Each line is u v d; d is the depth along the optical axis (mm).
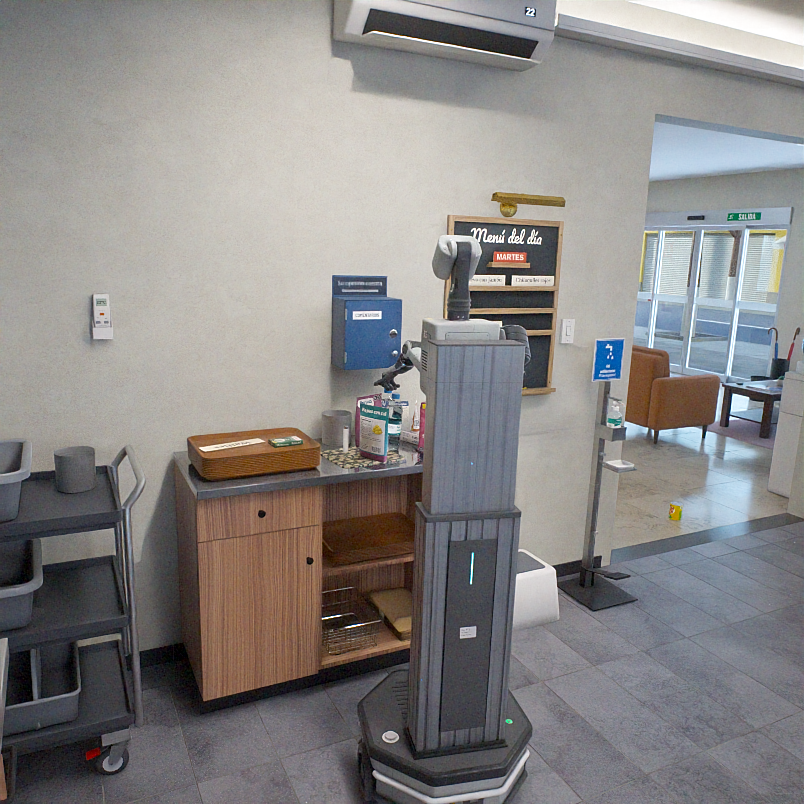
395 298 2784
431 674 1889
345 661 2629
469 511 1824
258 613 2405
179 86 2366
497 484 1825
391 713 2118
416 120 2765
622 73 3150
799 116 3709
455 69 2793
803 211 8265
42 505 2059
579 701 2604
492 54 2623
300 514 2397
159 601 2711
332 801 2094
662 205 10173
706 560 3862
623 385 3547
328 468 2461
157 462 2598
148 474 2592
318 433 2860
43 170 2242
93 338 2385
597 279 3331
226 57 2412
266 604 2411
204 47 2374
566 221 3183
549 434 3399
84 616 2082
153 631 2726
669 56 3195
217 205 2502
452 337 1829
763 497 4924
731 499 4864
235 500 2284
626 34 2997
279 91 2513
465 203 2937
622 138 3225
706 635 3087
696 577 3654
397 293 2886
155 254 2444
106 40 2243
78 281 2355
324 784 2160
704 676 2780
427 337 1882
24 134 2198
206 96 2410
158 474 2608
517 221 3045
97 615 2090
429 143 2810
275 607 2429
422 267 2911
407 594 3039
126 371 2483
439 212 2893
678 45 3132
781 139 3834
